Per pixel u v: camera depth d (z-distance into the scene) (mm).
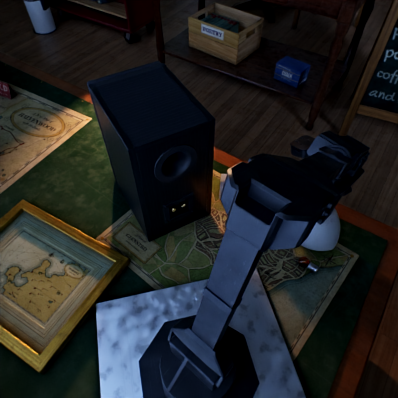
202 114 617
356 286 723
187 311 684
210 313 427
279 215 298
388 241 792
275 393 591
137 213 778
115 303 696
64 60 2489
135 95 657
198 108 628
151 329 663
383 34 1559
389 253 773
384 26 1541
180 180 689
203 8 2153
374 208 1611
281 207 320
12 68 1282
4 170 951
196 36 2141
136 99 649
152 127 597
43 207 868
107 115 620
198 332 464
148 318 676
